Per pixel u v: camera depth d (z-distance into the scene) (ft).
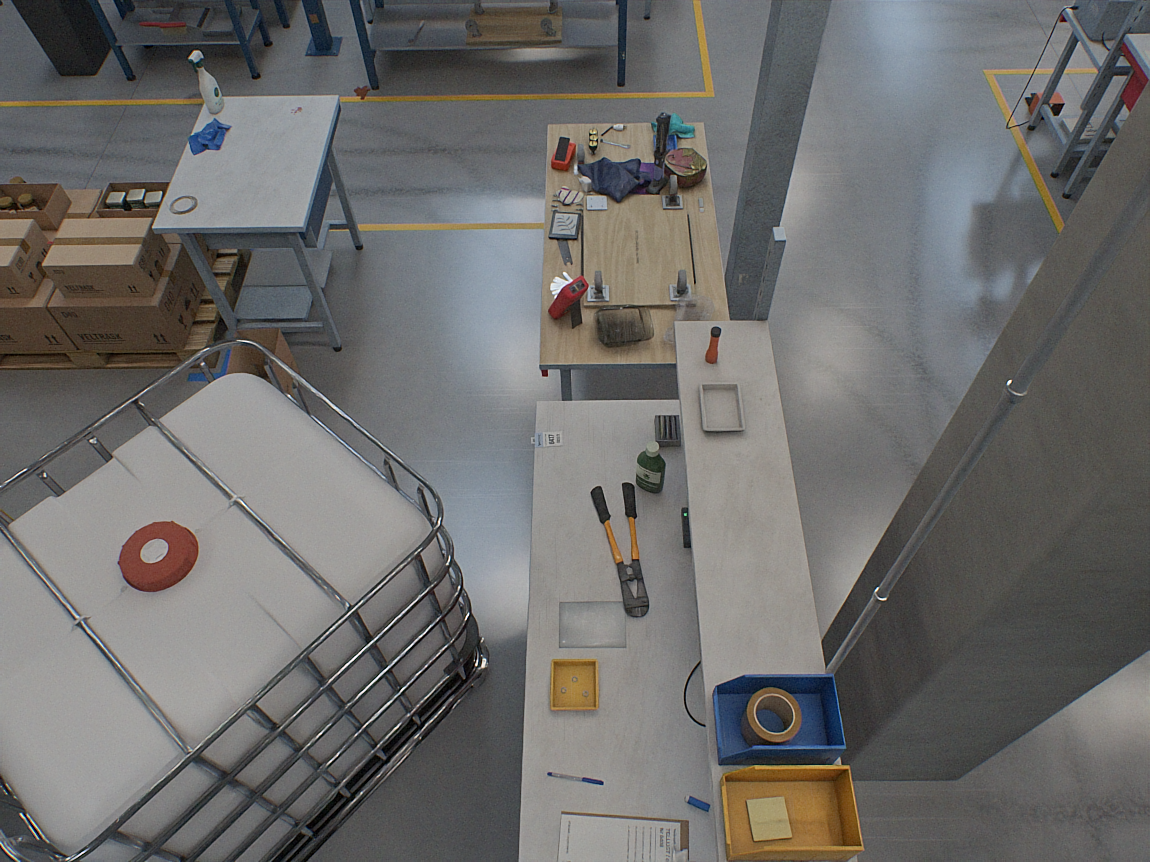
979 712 7.669
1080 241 4.713
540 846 6.850
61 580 7.344
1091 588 5.481
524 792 7.086
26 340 13.028
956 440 6.342
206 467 7.938
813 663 6.165
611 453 9.003
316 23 18.189
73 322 12.694
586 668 7.670
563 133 12.401
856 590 8.792
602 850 6.816
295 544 7.511
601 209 11.330
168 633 7.055
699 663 7.670
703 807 6.947
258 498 7.786
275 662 7.065
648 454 8.205
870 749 8.705
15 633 7.074
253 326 13.295
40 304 12.442
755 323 8.047
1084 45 14.433
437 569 8.169
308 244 12.164
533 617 7.966
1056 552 5.072
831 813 5.577
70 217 13.519
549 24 17.337
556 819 6.963
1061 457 4.923
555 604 8.037
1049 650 6.393
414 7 18.335
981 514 5.944
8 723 6.667
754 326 8.026
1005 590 5.617
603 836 6.875
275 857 9.232
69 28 17.366
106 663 6.916
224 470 7.965
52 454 7.970
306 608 7.194
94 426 8.153
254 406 8.395
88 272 12.078
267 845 8.586
